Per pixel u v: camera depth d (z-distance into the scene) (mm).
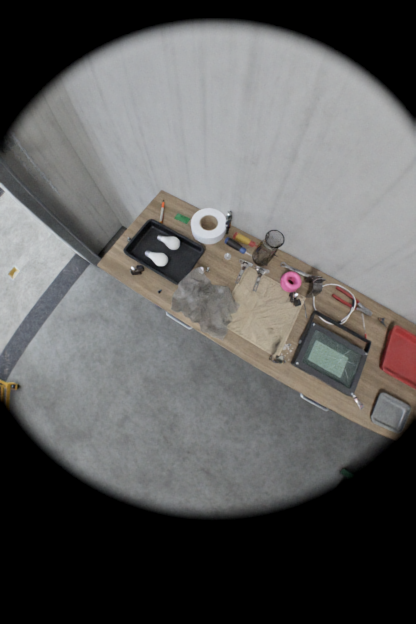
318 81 382
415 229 520
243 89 479
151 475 1294
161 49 474
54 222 1256
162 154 848
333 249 776
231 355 1609
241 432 1413
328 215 663
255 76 438
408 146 378
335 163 513
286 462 1333
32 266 1861
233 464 1333
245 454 1358
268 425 1430
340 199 591
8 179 884
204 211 962
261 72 424
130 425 1417
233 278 903
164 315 1715
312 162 547
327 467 1306
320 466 1312
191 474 1305
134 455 1342
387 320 839
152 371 1560
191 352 1614
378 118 374
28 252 1914
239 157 665
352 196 561
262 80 439
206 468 1322
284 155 576
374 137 410
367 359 782
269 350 797
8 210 2108
